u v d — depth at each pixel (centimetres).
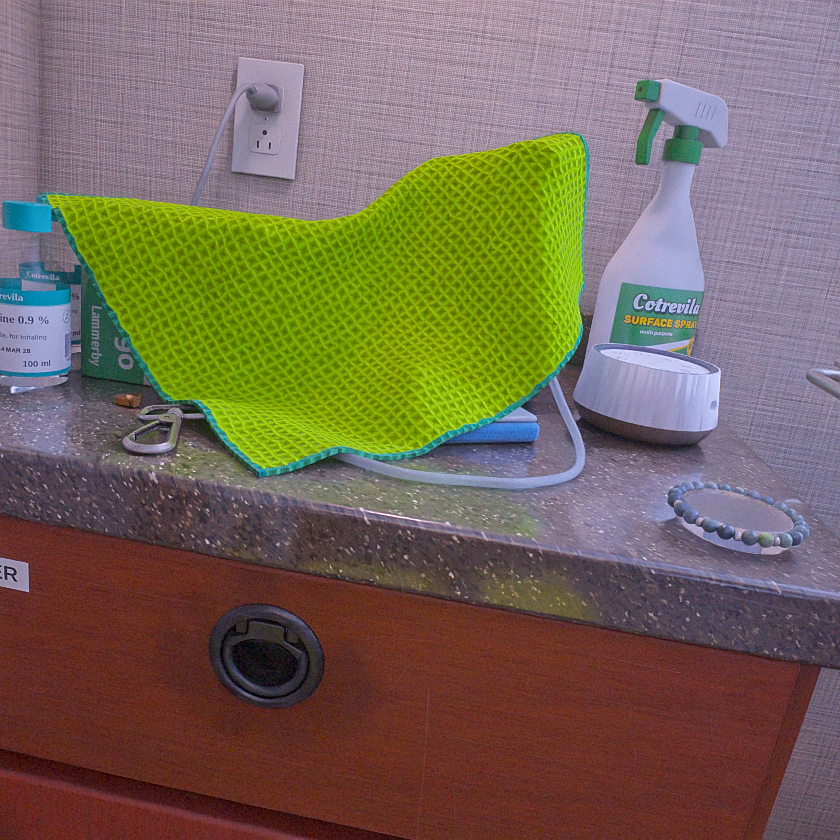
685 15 68.8
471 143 74.4
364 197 77.2
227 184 78.7
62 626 40.6
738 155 71.5
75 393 46.4
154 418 42.8
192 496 35.9
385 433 44.6
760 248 73.6
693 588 33.8
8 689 42.3
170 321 47.7
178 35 75.2
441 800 40.5
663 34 69.5
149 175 79.5
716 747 37.4
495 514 36.8
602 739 38.1
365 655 38.6
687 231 64.9
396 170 76.1
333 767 40.8
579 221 52.4
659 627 34.6
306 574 37.9
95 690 41.5
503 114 73.3
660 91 60.8
